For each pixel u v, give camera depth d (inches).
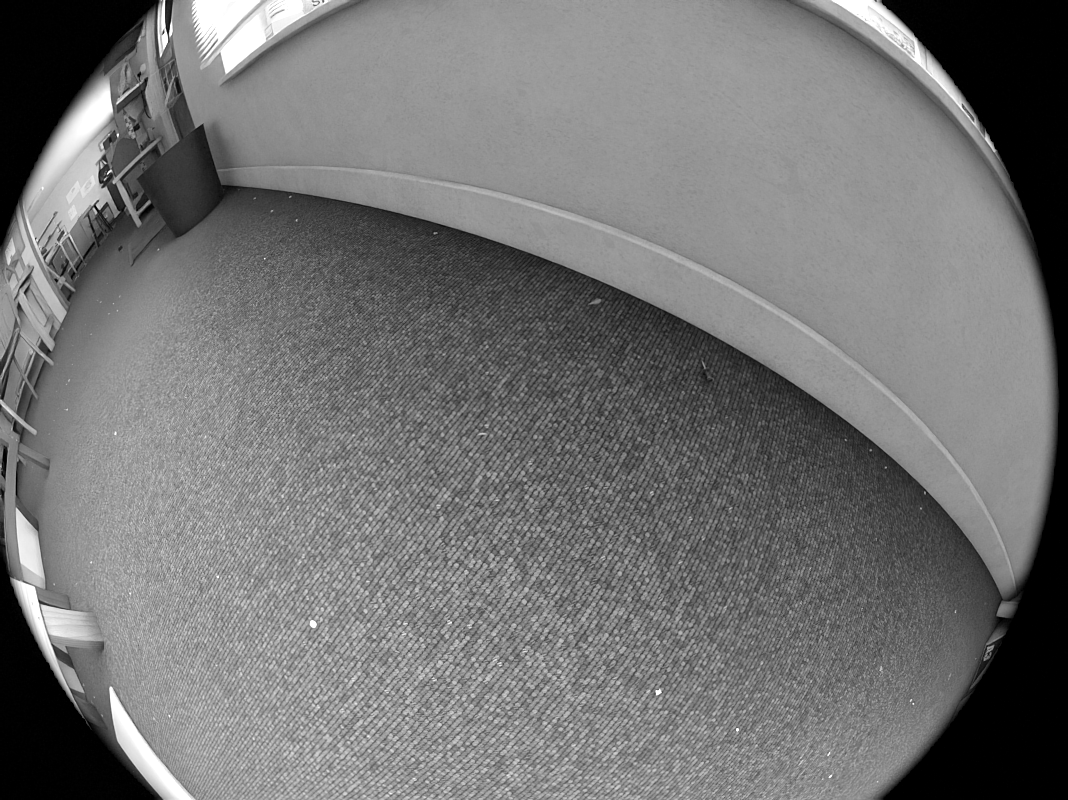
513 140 12.86
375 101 13.74
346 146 17.83
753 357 13.94
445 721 8.13
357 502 11.90
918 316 6.74
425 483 12.20
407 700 8.48
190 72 13.37
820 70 3.73
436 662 9.23
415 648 9.45
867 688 5.66
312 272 18.31
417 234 19.05
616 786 6.39
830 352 10.81
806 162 6.80
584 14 6.50
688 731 7.28
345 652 9.23
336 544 11.15
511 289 16.35
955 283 4.38
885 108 2.84
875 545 9.24
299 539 11.19
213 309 18.06
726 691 7.86
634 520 11.26
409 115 13.89
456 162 15.42
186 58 10.69
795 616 8.74
